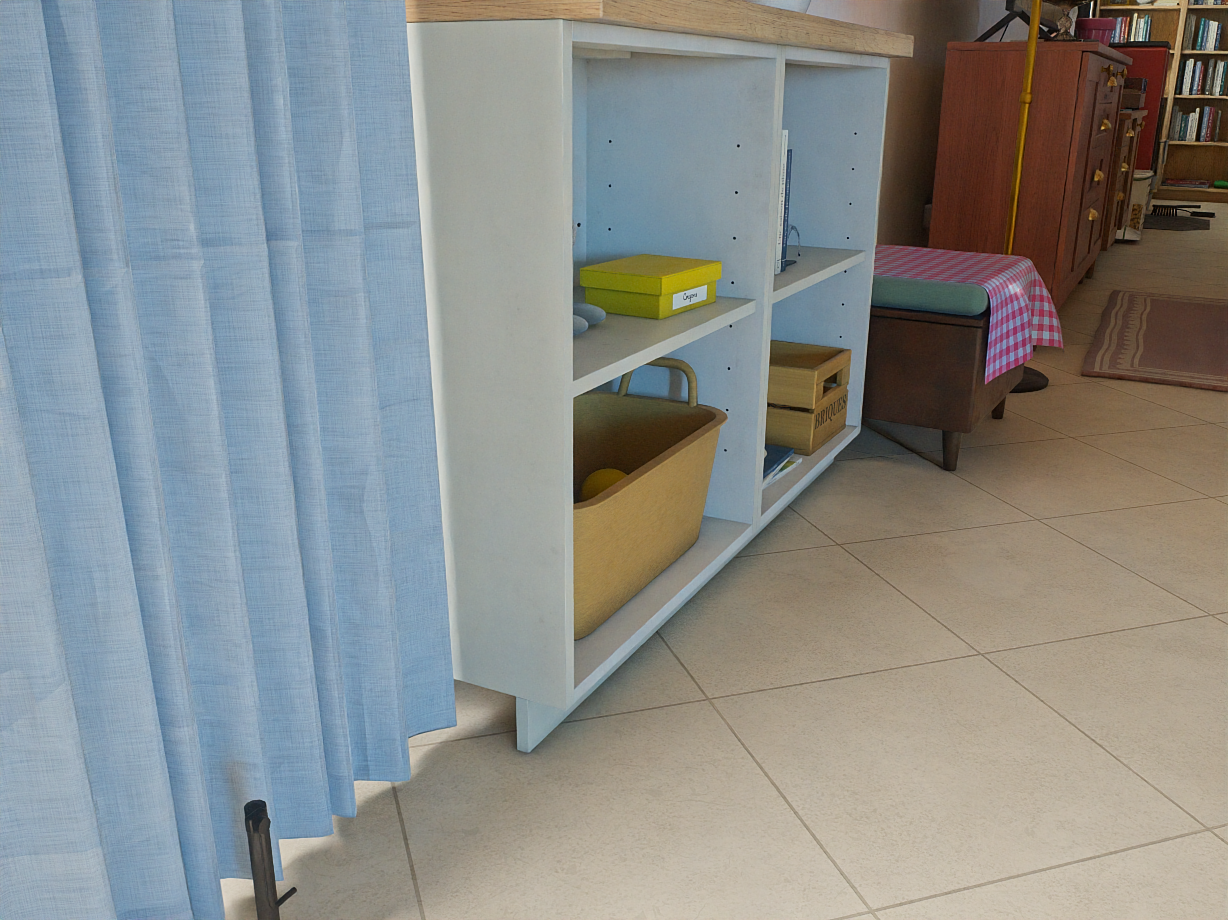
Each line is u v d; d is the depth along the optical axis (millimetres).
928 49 3639
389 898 1043
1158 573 1767
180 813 932
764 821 1160
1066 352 3272
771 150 1535
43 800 798
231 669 952
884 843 1126
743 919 1021
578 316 1341
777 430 2050
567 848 1115
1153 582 1734
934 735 1317
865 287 2134
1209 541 1896
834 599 1668
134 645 844
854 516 1994
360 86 1032
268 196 928
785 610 1631
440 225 1123
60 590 820
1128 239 5643
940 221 3255
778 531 1923
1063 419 2599
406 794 1198
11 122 718
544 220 1067
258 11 881
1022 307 2261
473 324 1139
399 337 1114
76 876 820
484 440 1175
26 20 700
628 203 1656
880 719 1350
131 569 827
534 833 1137
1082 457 2328
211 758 984
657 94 1587
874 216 2088
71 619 829
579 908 1033
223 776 989
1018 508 2039
